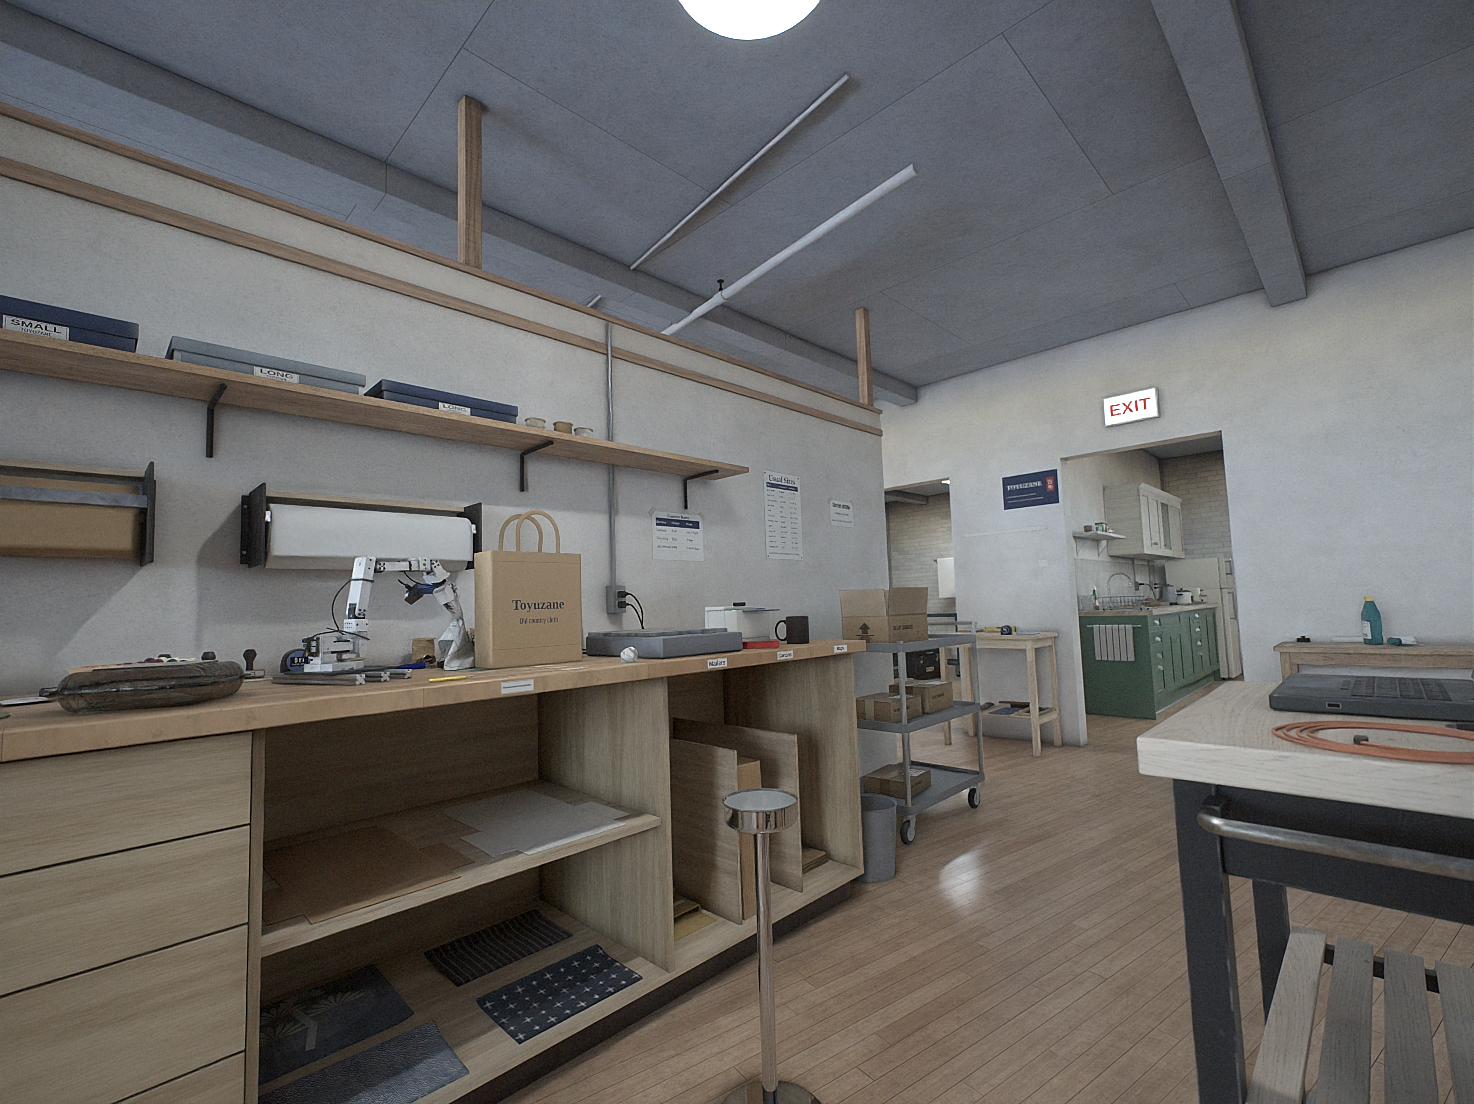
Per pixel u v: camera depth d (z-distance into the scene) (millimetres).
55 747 924
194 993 1031
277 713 1111
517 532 1714
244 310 1744
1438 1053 1474
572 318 2475
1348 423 3658
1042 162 2728
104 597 1511
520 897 2136
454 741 2025
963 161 2705
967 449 5221
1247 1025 1590
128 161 1600
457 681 1370
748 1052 1554
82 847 956
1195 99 2234
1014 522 4942
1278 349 3882
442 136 2465
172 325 1636
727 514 2987
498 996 1605
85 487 1404
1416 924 2036
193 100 2171
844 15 2015
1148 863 2563
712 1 1517
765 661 1988
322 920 1214
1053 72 2262
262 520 1597
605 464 2531
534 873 2176
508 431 2015
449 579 2074
